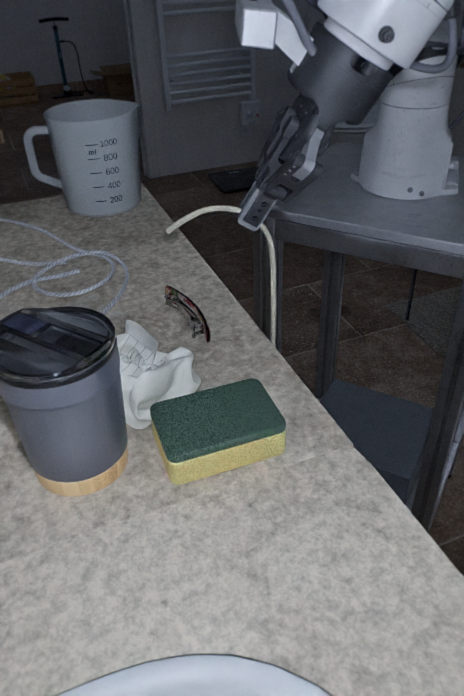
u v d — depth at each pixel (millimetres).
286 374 548
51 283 701
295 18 440
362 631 349
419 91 893
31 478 453
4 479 453
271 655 339
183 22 3072
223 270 2514
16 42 4963
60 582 381
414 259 889
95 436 408
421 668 331
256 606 364
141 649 344
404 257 895
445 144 947
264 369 555
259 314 1096
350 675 329
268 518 417
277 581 377
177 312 641
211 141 3475
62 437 396
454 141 2686
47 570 388
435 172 965
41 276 716
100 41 5201
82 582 380
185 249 764
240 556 393
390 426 1359
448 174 1042
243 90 3385
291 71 474
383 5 417
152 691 328
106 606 366
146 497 435
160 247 771
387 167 971
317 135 476
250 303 2291
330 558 390
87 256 756
